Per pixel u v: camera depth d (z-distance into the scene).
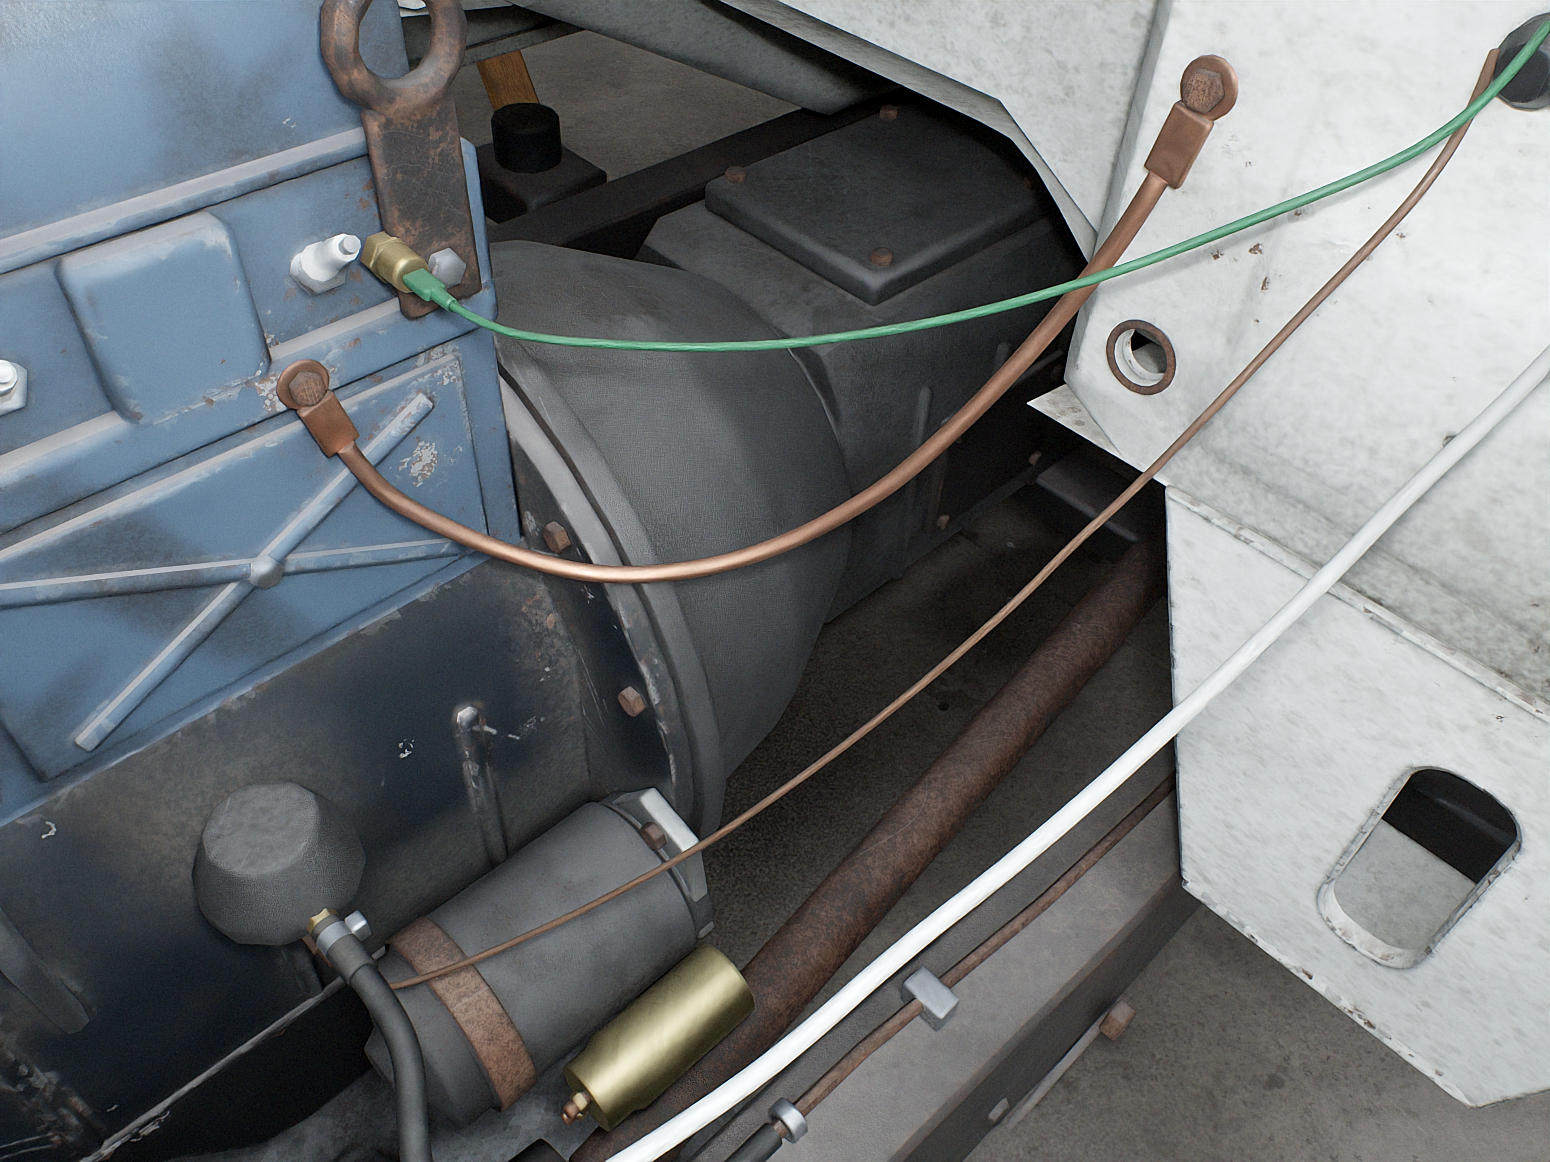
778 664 0.727
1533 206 0.370
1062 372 0.934
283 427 0.500
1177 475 0.518
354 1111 1.165
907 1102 0.570
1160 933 0.796
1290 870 0.575
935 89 0.676
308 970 0.651
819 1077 0.574
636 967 0.669
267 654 0.554
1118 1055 1.246
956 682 1.585
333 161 0.457
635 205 1.216
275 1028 0.678
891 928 1.333
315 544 0.539
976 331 0.834
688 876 0.678
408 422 0.532
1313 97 0.402
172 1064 0.619
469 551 0.612
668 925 0.678
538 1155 0.750
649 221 1.229
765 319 0.792
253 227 0.451
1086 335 0.518
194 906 0.566
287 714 0.579
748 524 0.679
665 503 0.641
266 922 0.517
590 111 2.683
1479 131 0.371
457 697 0.631
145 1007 0.580
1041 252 0.869
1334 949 0.579
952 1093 0.578
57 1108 0.569
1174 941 1.339
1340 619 0.487
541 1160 0.745
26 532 0.447
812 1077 0.574
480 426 0.579
